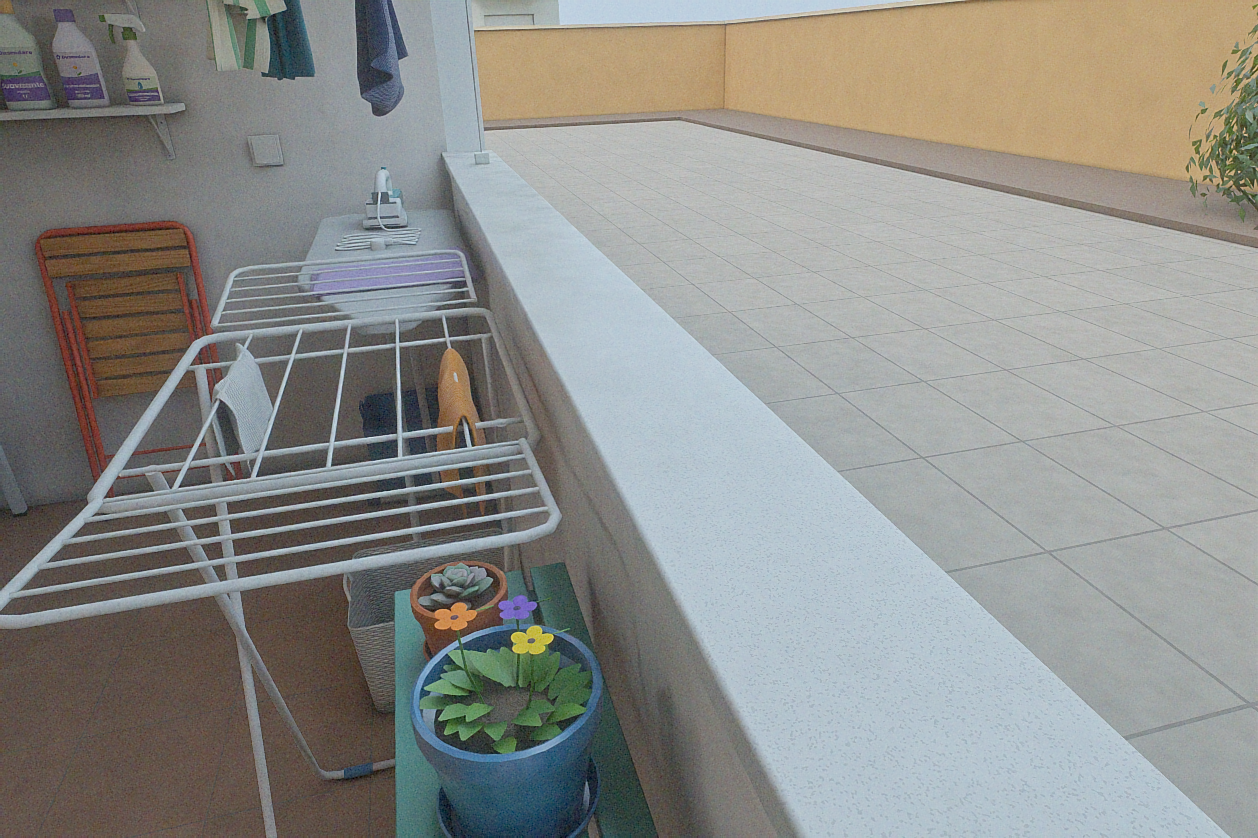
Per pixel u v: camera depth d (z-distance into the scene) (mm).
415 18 2384
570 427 871
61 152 2289
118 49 2229
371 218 2165
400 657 750
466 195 1766
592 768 607
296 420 2767
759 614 440
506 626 605
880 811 326
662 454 616
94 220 2376
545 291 1044
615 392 730
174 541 2429
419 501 2603
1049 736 358
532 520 1446
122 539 2448
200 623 2071
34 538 2469
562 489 1001
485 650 606
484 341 1309
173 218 2427
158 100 2203
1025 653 407
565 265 1166
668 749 616
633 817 587
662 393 725
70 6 2165
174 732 1738
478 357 2429
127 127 2306
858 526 517
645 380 754
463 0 2401
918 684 389
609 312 952
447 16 2407
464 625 506
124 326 2460
